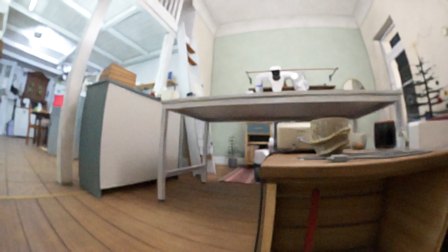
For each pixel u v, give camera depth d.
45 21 1.478
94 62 3.336
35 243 0.225
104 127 0.975
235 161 3.056
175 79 2.892
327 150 0.294
